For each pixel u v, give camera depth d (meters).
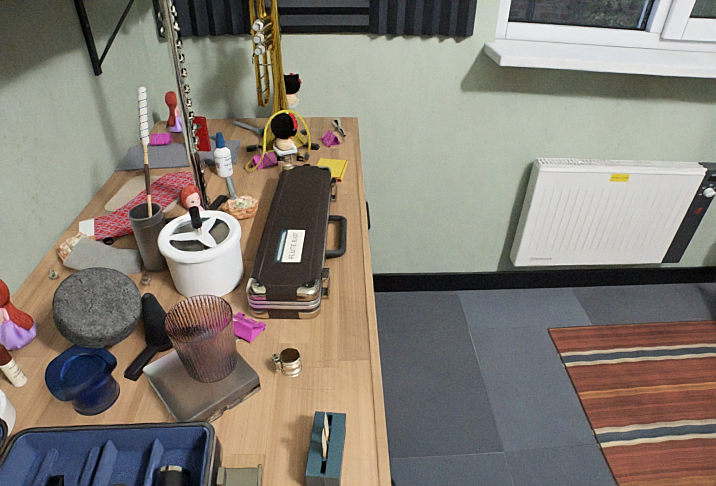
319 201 0.841
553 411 1.388
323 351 0.628
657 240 1.635
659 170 1.459
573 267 1.825
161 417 0.532
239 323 0.635
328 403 0.559
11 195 0.717
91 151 0.974
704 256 1.824
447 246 1.731
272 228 0.769
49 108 0.816
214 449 0.455
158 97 1.338
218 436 0.516
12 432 0.504
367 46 1.281
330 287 0.715
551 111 1.417
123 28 1.104
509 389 1.460
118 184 1.003
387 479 0.479
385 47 1.284
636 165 1.458
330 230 0.866
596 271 1.826
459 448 1.289
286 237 0.748
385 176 1.541
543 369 1.526
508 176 1.557
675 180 1.478
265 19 0.985
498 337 1.648
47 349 0.609
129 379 0.576
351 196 0.969
